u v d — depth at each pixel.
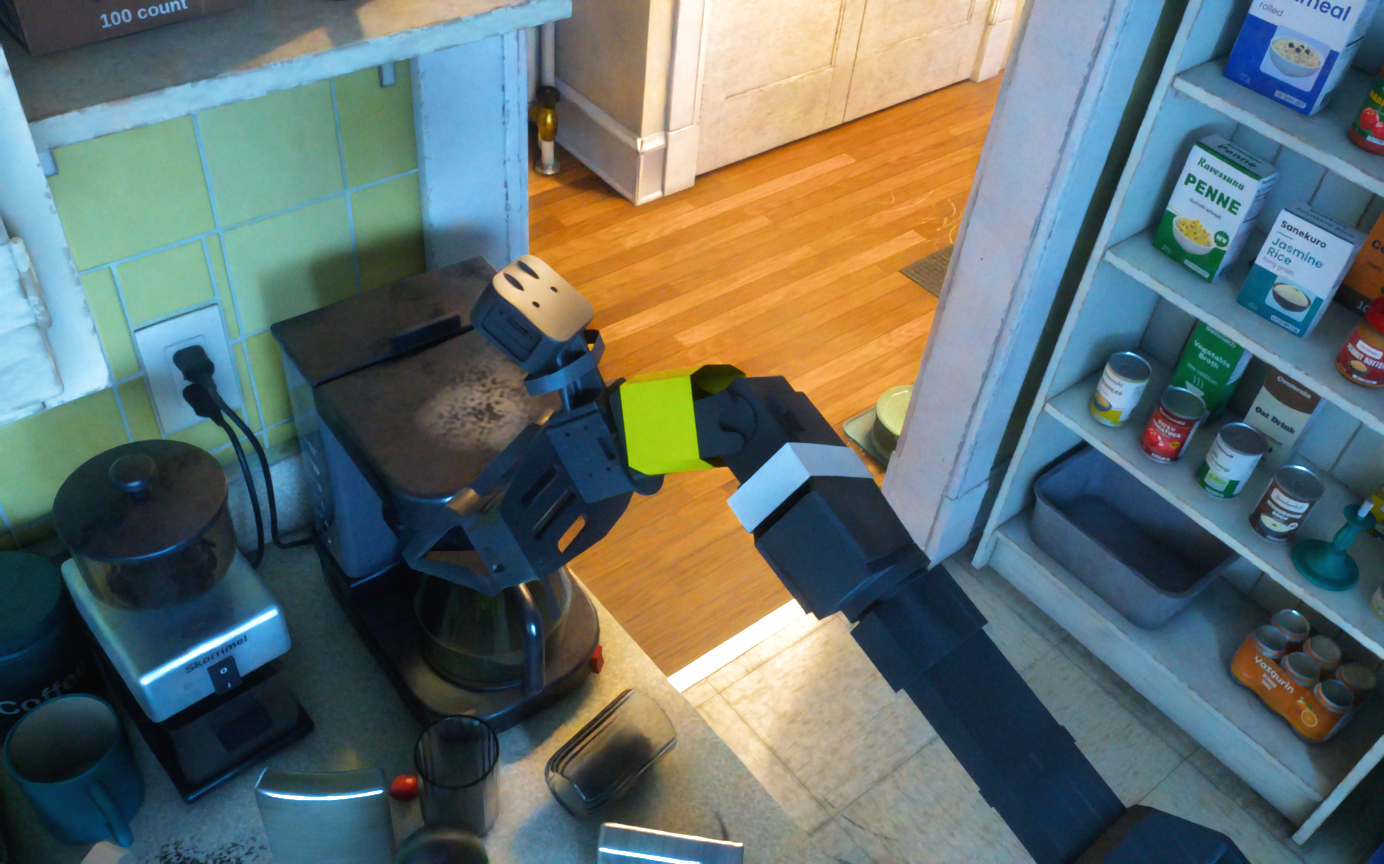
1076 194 1.873
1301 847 2.073
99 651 0.969
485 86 1.021
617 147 3.269
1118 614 2.241
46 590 0.934
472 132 1.041
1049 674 2.288
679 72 3.101
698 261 3.141
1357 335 1.687
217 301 0.999
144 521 0.828
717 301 3.026
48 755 0.953
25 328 0.557
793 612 2.333
